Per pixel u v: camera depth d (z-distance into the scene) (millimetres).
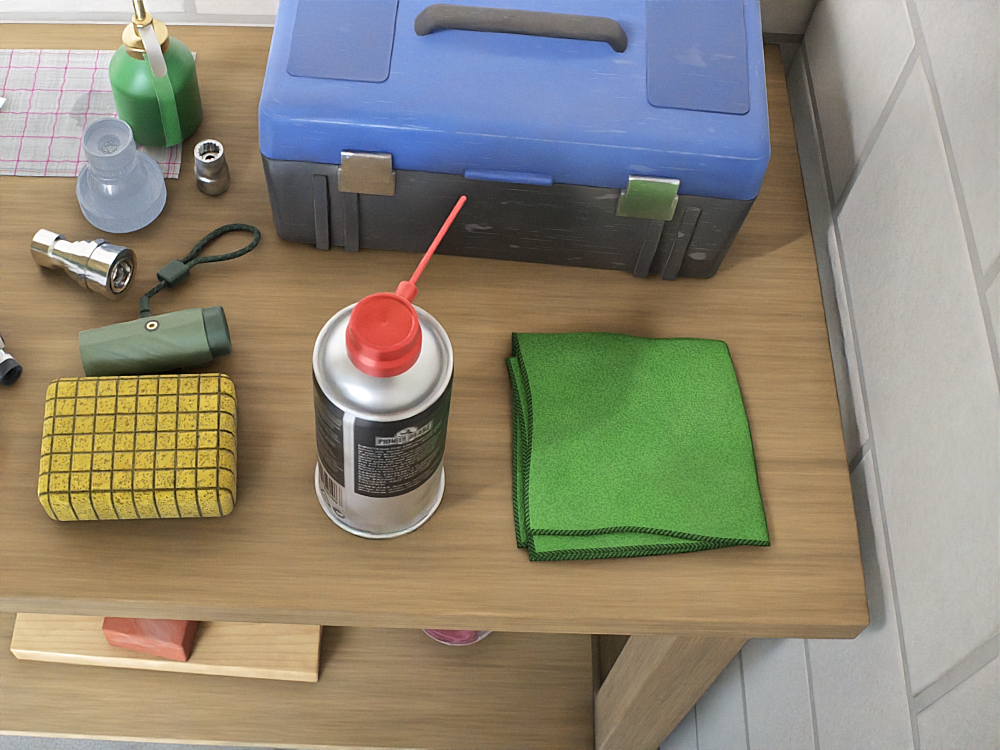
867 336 1080
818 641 1177
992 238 851
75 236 1169
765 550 1022
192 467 1005
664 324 1122
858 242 1106
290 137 1028
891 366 1025
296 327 1122
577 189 1043
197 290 1141
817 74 1226
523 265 1151
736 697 1448
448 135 1007
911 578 969
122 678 1638
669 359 1084
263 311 1130
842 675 1110
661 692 1344
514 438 1066
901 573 989
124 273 1130
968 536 873
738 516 1019
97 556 1023
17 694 1628
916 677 950
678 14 1051
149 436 1018
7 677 1638
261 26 1290
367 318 844
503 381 1096
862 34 1105
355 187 1065
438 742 1597
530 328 1120
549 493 1031
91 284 1110
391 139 1017
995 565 830
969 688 859
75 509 1009
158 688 1631
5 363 1082
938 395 932
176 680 1636
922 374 962
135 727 1608
